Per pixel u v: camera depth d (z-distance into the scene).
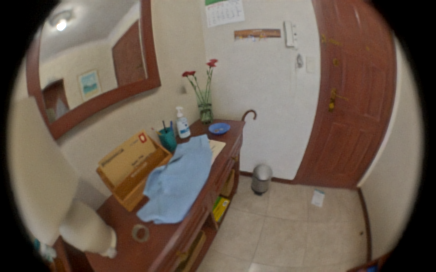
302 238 0.619
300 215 0.812
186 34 0.572
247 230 0.828
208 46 0.775
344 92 0.490
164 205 0.292
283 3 0.344
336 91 0.525
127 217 0.265
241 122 0.750
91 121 0.262
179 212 0.277
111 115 0.334
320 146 0.800
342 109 0.557
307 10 0.294
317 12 0.255
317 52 0.463
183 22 0.508
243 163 1.286
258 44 0.632
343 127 0.615
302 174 1.024
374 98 0.307
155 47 0.423
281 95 0.770
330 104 0.598
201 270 0.554
